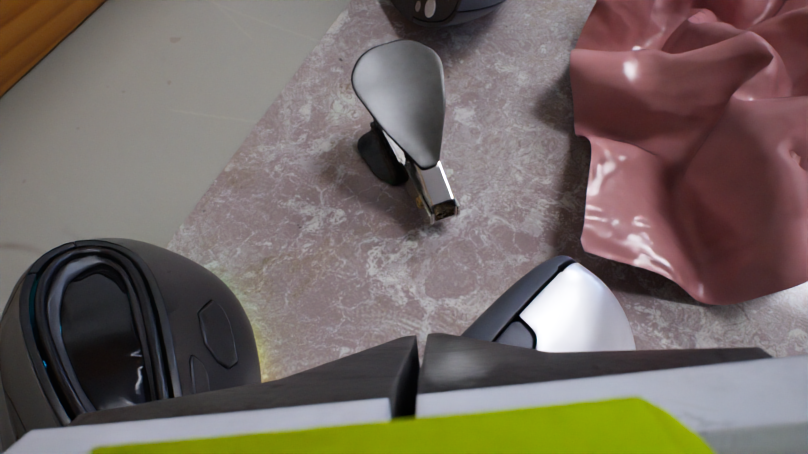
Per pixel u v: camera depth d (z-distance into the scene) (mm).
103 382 133
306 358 201
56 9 297
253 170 249
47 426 132
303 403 65
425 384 66
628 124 235
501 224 227
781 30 216
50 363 128
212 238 231
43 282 142
